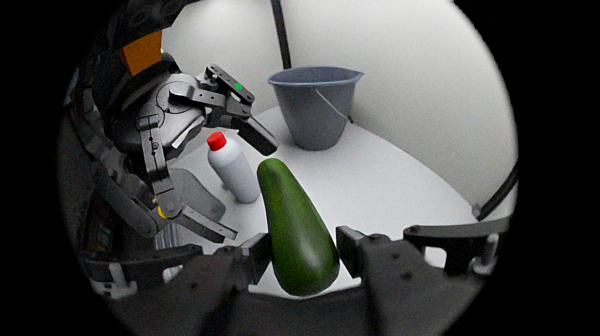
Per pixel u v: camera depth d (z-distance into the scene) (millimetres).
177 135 69
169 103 68
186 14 263
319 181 434
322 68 483
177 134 69
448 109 217
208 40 422
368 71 407
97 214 661
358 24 296
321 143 478
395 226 285
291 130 491
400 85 335
